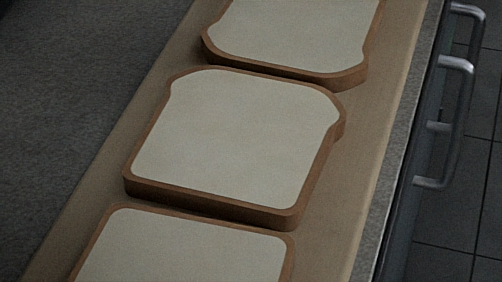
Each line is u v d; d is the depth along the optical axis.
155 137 0.521
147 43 0.635
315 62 0.576
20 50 0.628
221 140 0.520
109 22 0.654
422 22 0.658
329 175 0.519
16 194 0.525
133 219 0.474
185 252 0.457
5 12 0.625
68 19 0.656
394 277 1.009
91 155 0.550
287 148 0.515
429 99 0.938
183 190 0.490
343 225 0.490
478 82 2.060
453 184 1.815
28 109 0.581
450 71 2.090
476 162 1.864
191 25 0.628
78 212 0.495
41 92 0.594
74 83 0.601
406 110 0.584
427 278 1.636
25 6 0.668
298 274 0.465
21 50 0.628
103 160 0.526
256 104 0.544
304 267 0.468
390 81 0.583
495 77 2.075
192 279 0.444
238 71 0.568
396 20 0.635
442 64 0.851
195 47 0.609
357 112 0.560
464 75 0.854
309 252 0.476
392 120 0.559
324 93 0.553
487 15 2.260
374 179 0.519
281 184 0.494
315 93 0.552
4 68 0.613
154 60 0.621
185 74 0.566
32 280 0.460
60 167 0.542
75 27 0.649
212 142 0.519
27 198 0.522
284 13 0.616
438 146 1.899
